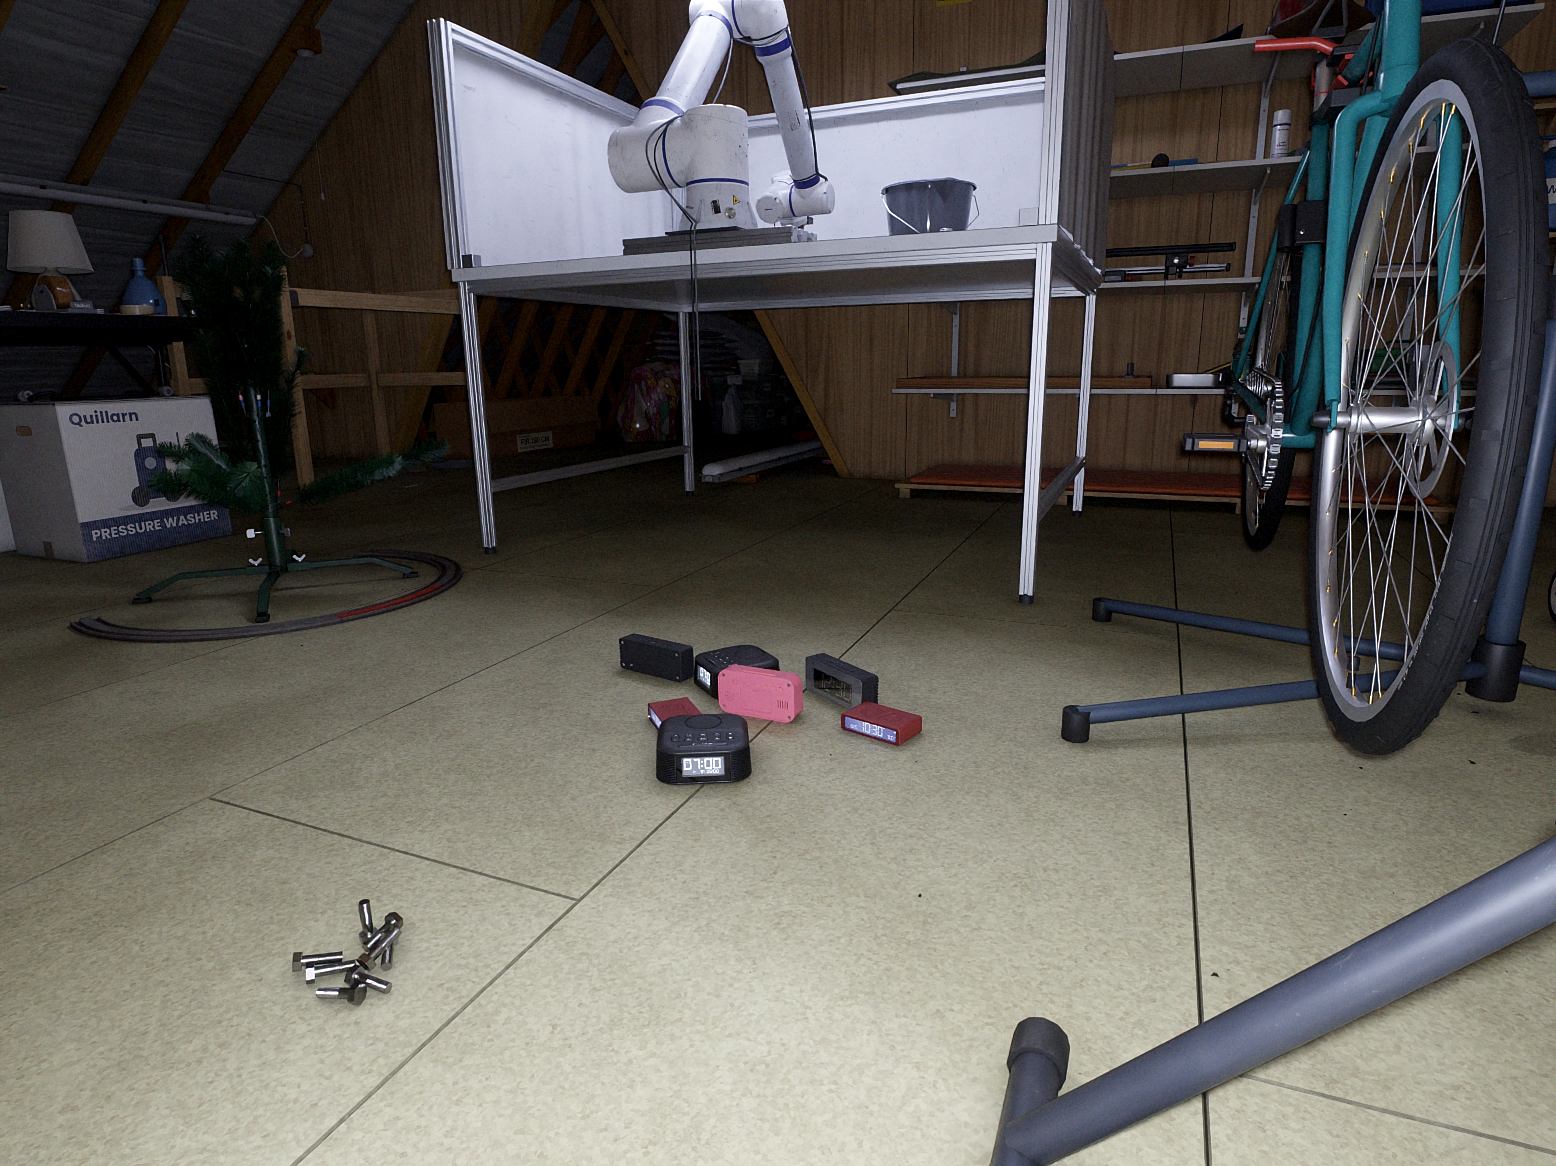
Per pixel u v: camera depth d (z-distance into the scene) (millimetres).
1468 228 3109
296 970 807
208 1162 616
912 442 4100
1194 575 2260
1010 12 3531
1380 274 2843
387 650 1756
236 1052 718
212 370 2058
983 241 1871
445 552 2684
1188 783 1159
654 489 3967
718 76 4065
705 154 2095
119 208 4443
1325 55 1472
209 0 3947
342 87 4845
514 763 1247
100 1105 664
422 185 4862
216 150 4688
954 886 939
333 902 924
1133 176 3088
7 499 2710
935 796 1135
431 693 1521
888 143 3142
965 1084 679
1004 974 802
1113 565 2383
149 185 4674
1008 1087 639
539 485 4164
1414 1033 717
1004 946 840
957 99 2975
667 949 844
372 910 910
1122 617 1904
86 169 4261
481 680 1580
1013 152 2985
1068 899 912
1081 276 2466
